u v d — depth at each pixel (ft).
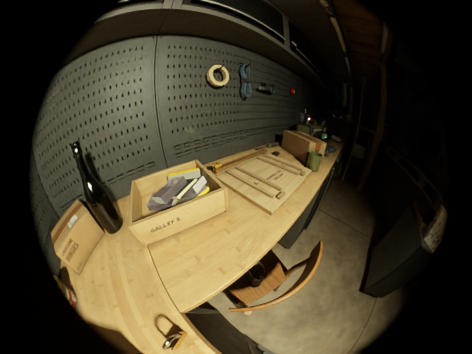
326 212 5.189
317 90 4.639
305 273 1.154
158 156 1.652
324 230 4.345
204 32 1.031
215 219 1.255
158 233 0.910
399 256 0.944
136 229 0.760
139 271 0.659
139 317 0.315
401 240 1.175
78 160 0.499
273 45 1.474
